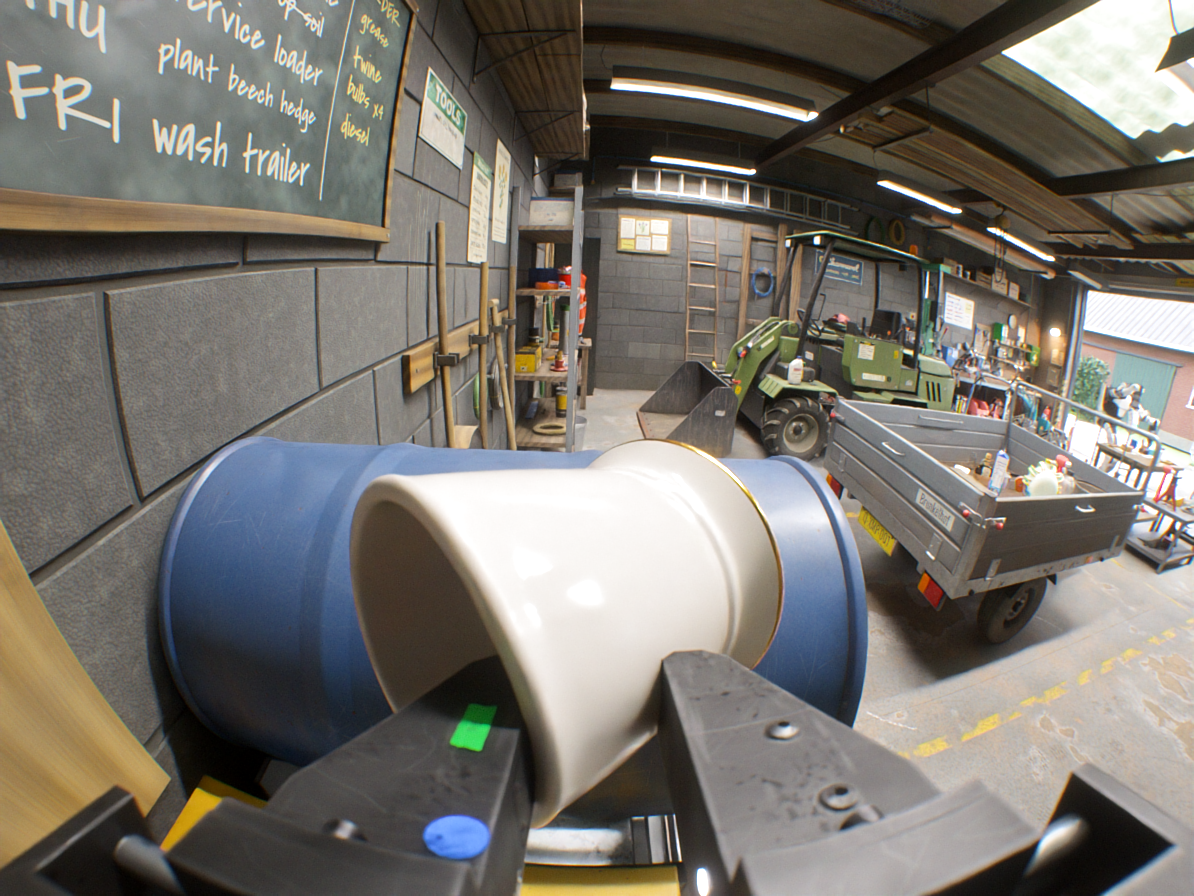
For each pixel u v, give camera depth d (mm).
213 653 262
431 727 71
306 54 360
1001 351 5548
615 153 4961
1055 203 1912
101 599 210
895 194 4968
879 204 5049
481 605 79
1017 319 5498
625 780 273
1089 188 1917
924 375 3703
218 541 292
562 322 2994
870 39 1760
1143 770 666
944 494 1404
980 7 1074
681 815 65
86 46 117
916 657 1605
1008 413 5809
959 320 5577
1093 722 929
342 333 692
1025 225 4135
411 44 623
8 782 97
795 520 338
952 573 1299
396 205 823
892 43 1722
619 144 4916
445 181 1102
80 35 110
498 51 1183
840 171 4920
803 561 312
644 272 5510
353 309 720
